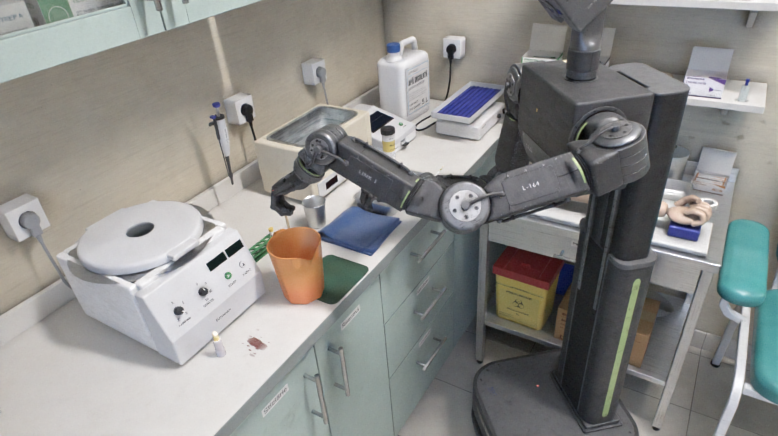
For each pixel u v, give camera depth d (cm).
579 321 158.9
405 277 160.8
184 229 116.9
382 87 204.8
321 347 128.9
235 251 120.4
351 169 103.6
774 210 182.3
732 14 161.3
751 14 145.8
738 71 167.7
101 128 130.4
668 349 192.1
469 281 214.3
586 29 107.8
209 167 162.2
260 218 158.3
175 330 107.8
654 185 121.9
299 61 185.2
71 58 87.3
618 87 109.0
